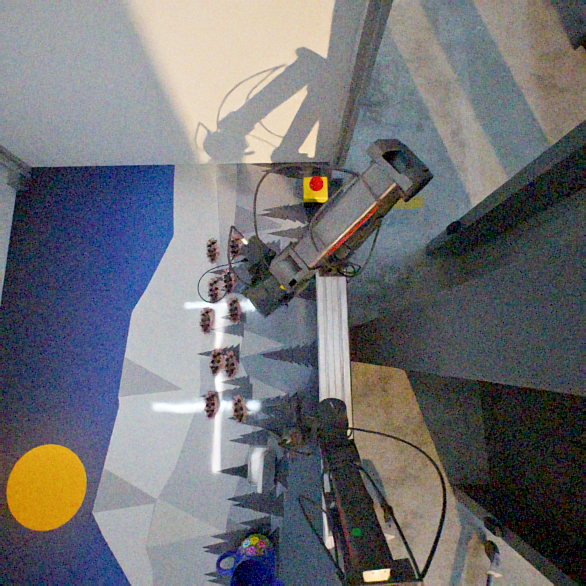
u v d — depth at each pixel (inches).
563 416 42.23
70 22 20.85
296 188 35.93
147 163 36.37
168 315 33.69
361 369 61.77
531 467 47.99
